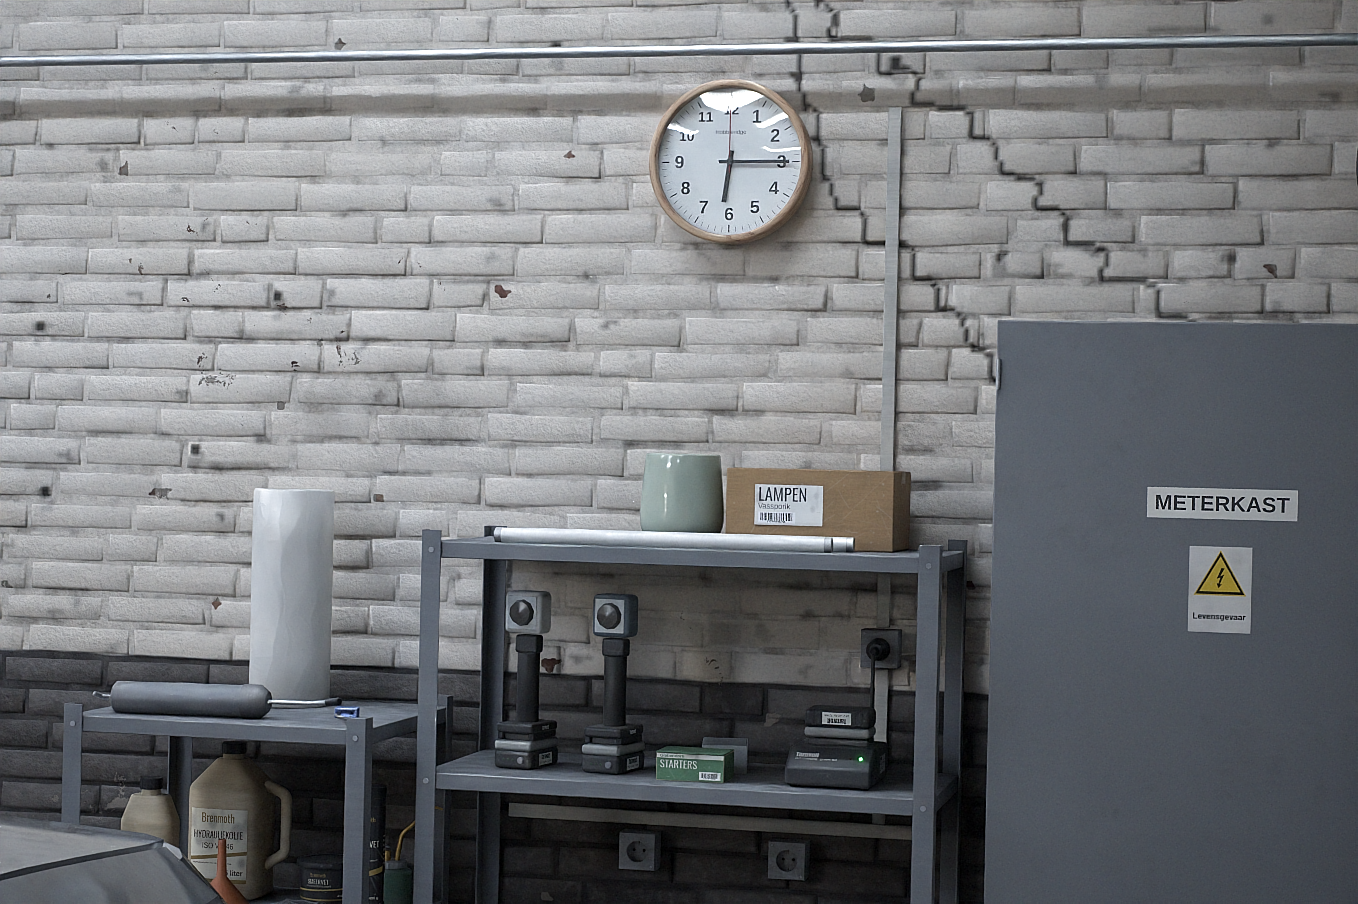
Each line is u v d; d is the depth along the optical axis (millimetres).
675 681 4556
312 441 4723
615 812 4565
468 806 4645
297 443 4730
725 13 4539
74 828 2865
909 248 4460
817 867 4486
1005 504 4096
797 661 4498
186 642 4779
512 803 4612
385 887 4492
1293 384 3989
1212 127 4331
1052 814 4074
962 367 4431
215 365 4773
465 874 4647
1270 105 4311
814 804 4095
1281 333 3994
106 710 4385
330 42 4721
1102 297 4374
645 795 4163
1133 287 4364
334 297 4713
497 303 4637
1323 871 3972
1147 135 4357
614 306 4584
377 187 4693
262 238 4747
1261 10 4314
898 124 4451
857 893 4470
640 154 4574
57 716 4845
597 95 4594
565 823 4598
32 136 4863
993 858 4096
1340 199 4280
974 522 4427
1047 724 4077
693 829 4540
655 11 4574
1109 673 4054
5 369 4877
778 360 4512
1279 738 3990
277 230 4741
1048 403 4081
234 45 4766
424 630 4253
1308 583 3981
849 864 4474
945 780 4312
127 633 4809
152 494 4799
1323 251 4287
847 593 4477
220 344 4771
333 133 4715
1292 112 4300
